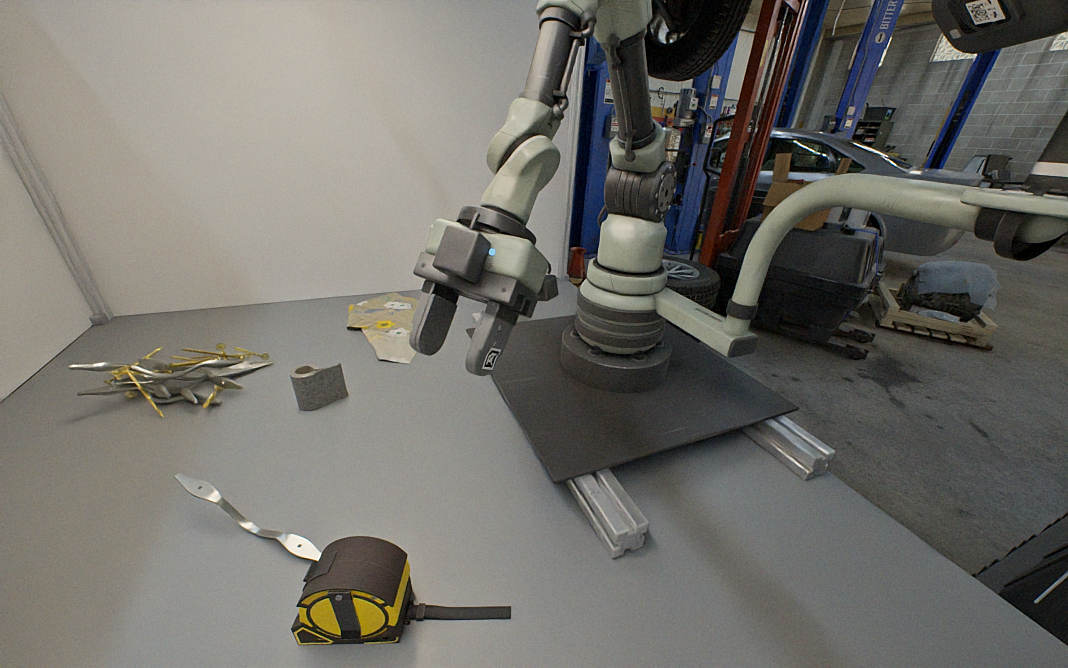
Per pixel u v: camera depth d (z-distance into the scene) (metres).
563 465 0.466
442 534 0.432
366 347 0.773
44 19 0.622
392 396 0.641
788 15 2.604
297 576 0.384
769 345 2.864
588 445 0.498
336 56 0.778
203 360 0.692
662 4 2.189
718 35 2.132
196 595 0.364
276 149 0.806
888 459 1.876
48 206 0.702
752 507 0.487
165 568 0.383
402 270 1.015
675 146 4.416
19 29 0.617
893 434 2.044
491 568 0.401
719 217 2.932
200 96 0.729
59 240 0.727
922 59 9.081
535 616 0.364
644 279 0.550
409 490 0.480
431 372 0.709
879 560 0.434
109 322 0.803
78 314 0.755
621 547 0.412
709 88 4.208
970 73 7.205
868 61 6.056
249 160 0.797
